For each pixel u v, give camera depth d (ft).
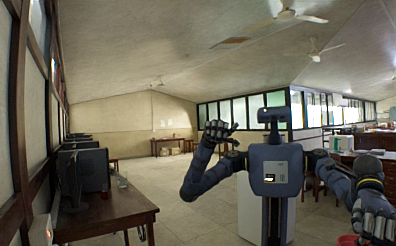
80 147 6.221
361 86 23.867
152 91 29.365
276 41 12.416
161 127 30.032
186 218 9.166
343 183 2.359
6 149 1.577
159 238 7.452
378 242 0.931
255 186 3.398
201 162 2.663
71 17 5.023
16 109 1.711
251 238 6.795
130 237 7.509
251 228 6.799
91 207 3.751
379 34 10.483
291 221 6.463
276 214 3.810
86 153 4.598
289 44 12.430
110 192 4.702
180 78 22.679
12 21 1.669
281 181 3.202
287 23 10.076
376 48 12.485
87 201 4.073
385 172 7.871
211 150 2.648
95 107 25.009
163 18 6.768
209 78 21.278
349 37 10.690
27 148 2.382
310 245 6.206
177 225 8.503
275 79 18.524
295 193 3.150
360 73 18.125
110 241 7.163
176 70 18.223
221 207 10.252
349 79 19.857
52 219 2.855
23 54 1.907
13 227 1.353
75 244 6.793
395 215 0.993
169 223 8.709
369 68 16.838
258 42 12.959
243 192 7.124
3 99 1.540
